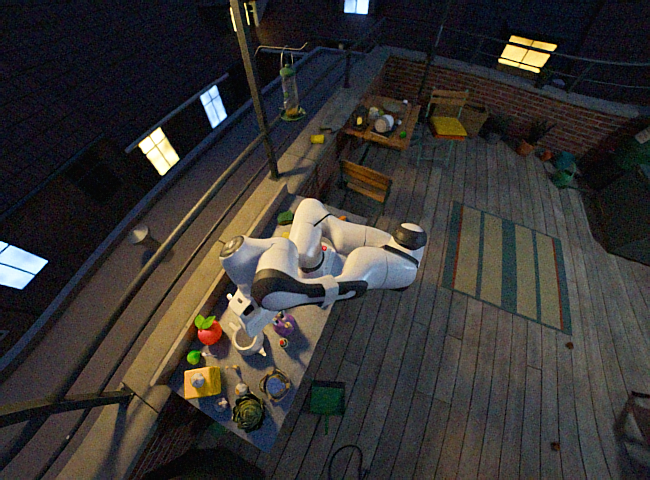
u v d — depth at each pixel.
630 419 1.295
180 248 2.149
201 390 0.722
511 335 1.645
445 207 2.324
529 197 2.387
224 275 0.968
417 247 0.580
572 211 2.274
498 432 1.317
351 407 1.460
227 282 1.012
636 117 2.046
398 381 1.532
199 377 0.715
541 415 1.341
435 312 1.774
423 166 2.654
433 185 2.490
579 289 1.800
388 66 2.901
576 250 2.012
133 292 0.755
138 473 0.831
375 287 0.537
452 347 1.630
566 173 2.418
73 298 1.876
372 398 1.484
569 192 2.429
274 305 0.422
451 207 2.323
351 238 0.692
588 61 1.991
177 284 1.955
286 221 1.179
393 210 2.349
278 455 1.320
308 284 0.438
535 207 2.309
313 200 0.754
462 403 1.431
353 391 1.512
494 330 1.674
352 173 1.636
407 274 0.533
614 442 1.239
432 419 1.395
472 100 2.771
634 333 1.574
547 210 2.285
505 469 1.205
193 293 1.108
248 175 2.641
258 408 0.707
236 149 2.909
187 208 2.410
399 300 1.854
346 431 1.386
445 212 2.290
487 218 2.235
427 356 1.608
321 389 1.521
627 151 2.072
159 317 1.802
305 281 0.443
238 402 0.747
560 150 2.678
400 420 1.405
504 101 2.588
